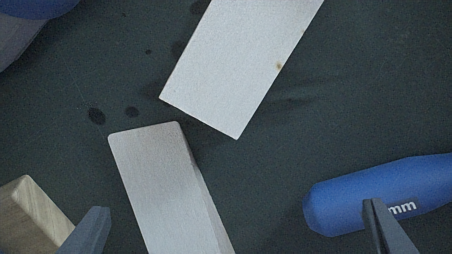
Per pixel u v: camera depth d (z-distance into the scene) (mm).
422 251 408
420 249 408
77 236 160
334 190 370
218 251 414
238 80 346
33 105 404
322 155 385
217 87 348
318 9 339
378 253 150
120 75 381
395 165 363
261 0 329
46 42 379
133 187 412
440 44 337
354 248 417
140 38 366
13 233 432
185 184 402
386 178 360
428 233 400
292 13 330
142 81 381
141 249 450
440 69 344
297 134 380
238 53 341
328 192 371
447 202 357
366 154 379
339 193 368
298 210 409
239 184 407
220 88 348
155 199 411
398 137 370
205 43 340
